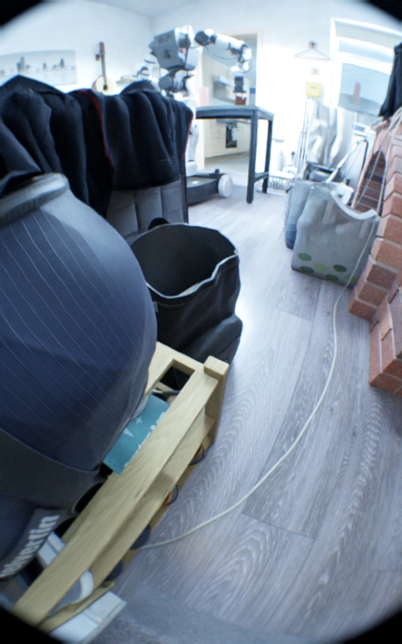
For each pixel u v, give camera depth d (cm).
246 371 61.9
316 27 80.3
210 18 108.4
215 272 37.6
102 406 10.0
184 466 28.9
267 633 12.6
